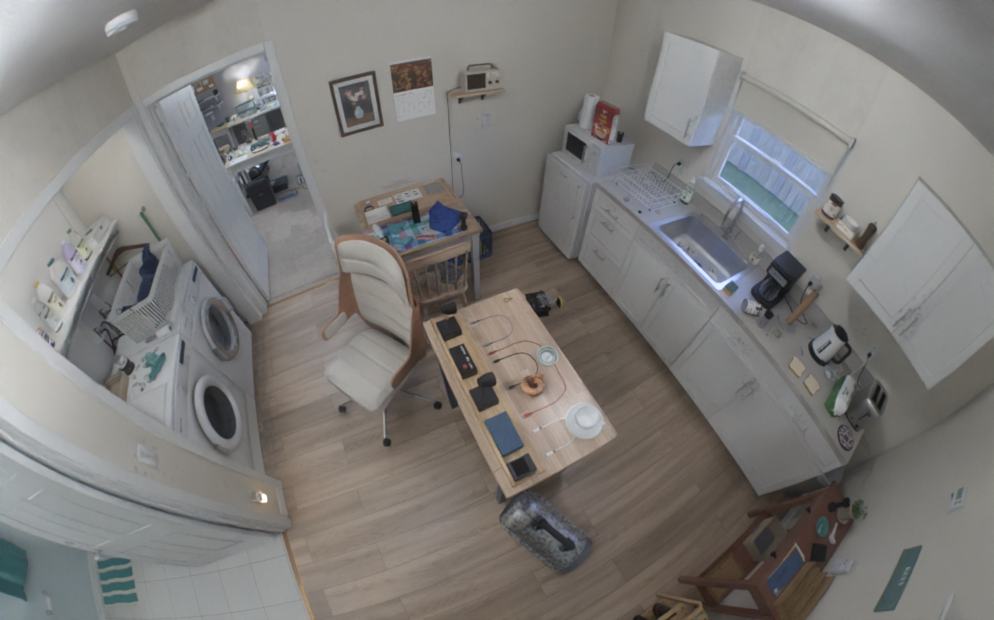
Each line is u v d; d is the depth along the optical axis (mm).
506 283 2899
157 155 1280
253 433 1925
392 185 2430
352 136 1985
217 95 3794
